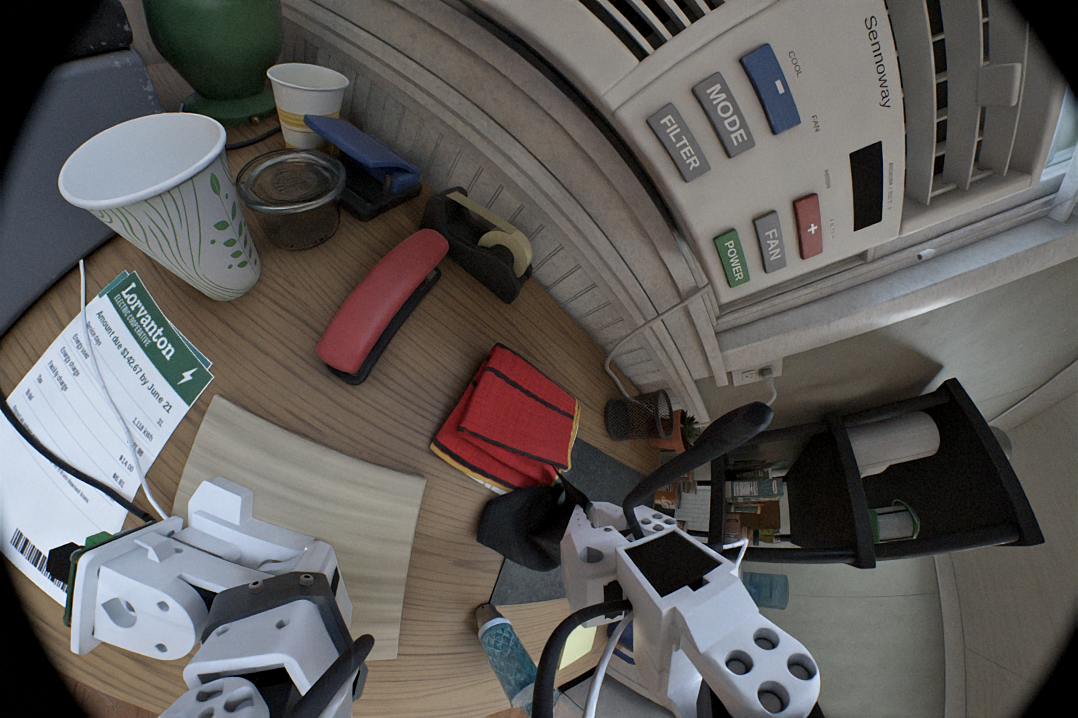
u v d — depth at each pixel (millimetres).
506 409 185
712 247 112
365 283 101
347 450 105
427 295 182
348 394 116
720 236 101
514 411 191
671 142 70
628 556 56
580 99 136
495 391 179
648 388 483
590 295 327
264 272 71
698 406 452
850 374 208
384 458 123
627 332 366
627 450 364
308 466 75
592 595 57
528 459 187
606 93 59
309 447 79
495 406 176
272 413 70
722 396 423
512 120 140
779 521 451
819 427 289
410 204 181
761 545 818
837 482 212
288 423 78
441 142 169
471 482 167
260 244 66
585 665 147
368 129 141
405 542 102
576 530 107
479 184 217
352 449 108
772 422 432
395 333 149
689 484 1003
